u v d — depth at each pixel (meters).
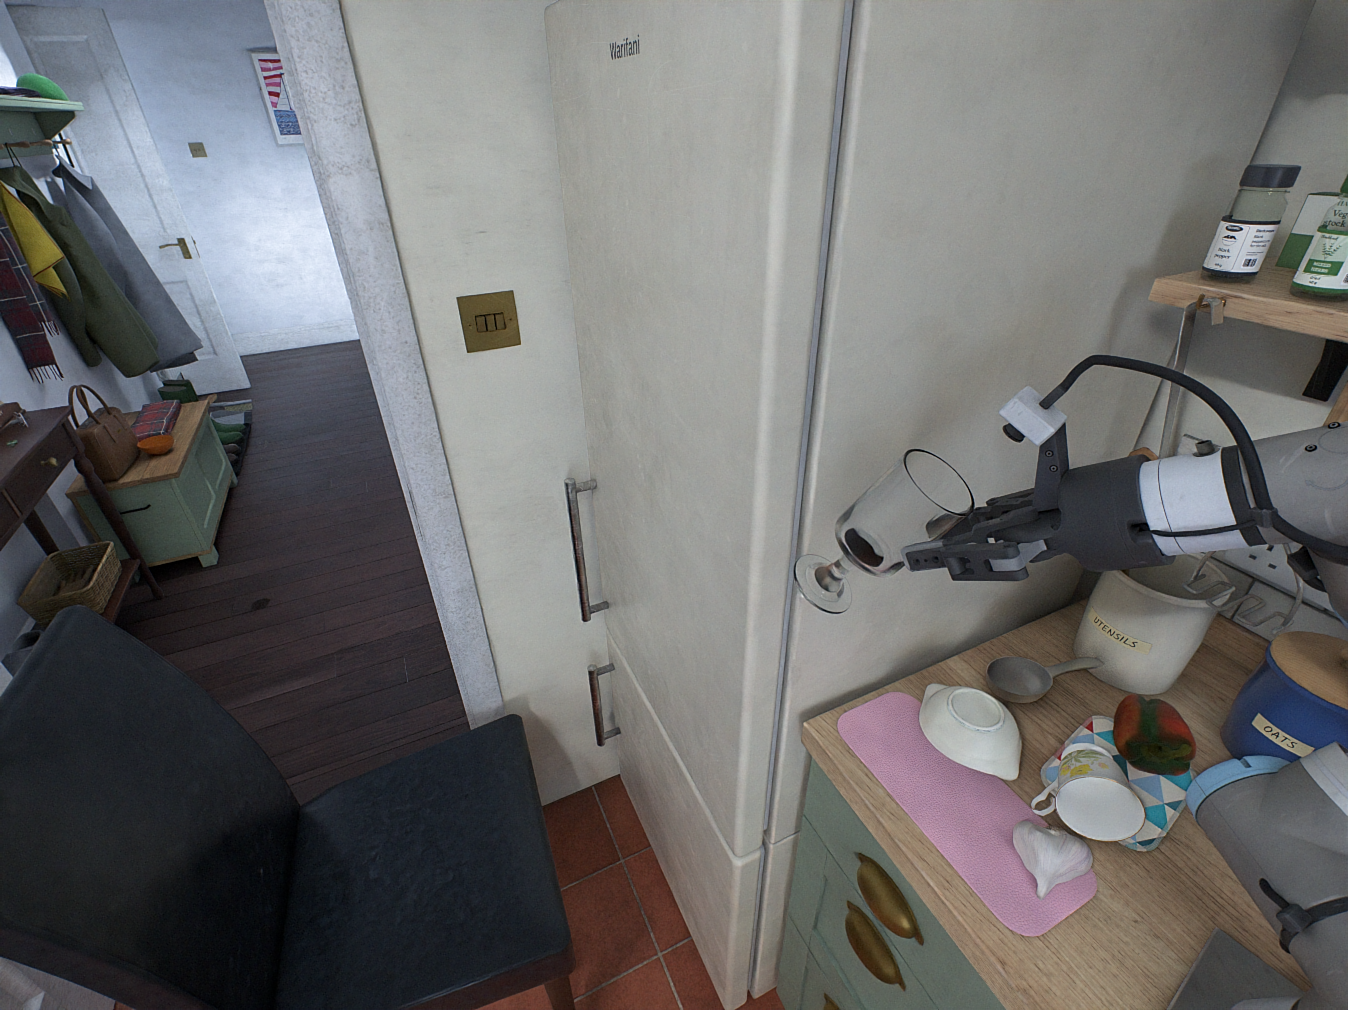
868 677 0.868
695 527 0.784
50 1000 1.155
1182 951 0.582
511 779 1.233
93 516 2.385
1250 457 0.346
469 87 0.879
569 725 1.586
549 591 1.358
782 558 0.674
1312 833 0.466
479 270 0.996
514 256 1.009
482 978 0.956
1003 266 0.611
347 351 5.118
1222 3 0.573
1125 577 0.788
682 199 0.612
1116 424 0.835
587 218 0.874
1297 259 0.665
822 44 0.437
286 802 1.173
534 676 1.456
